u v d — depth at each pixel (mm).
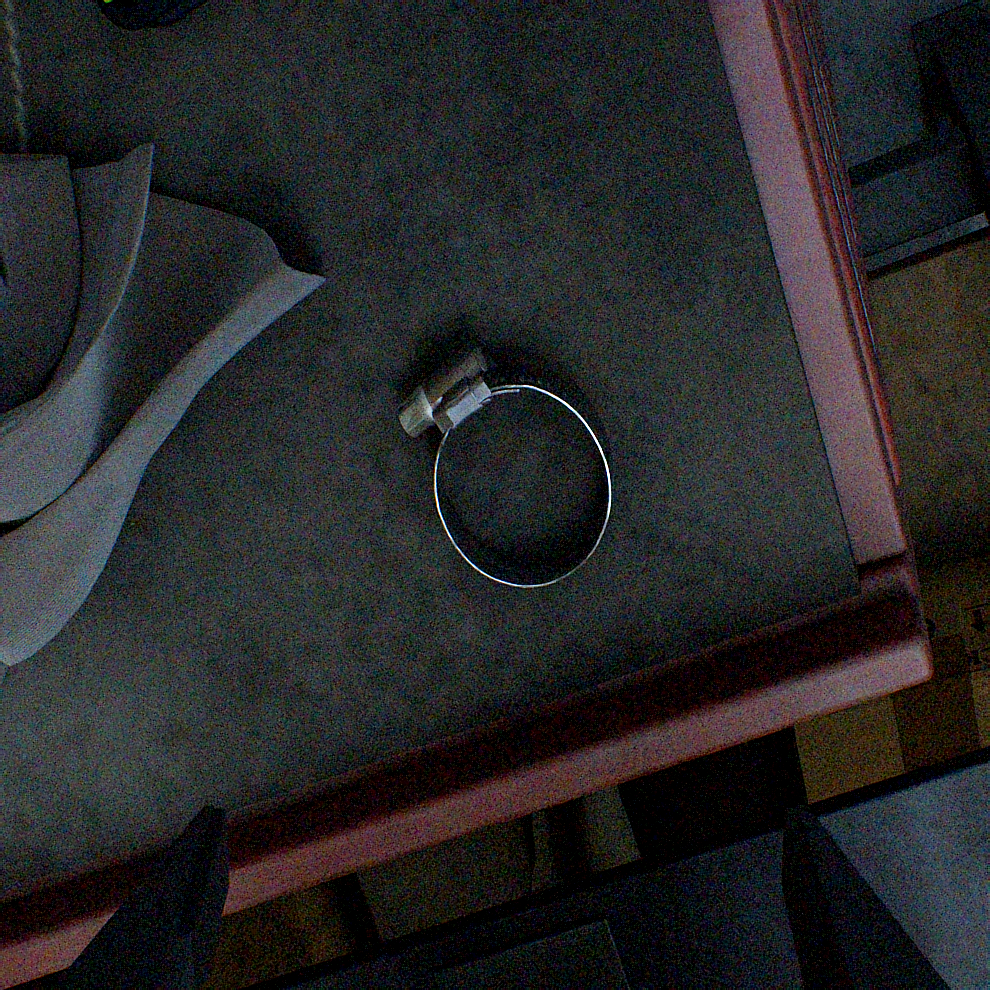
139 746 507
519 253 452
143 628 495
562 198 447
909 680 458
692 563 476
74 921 502
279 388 469
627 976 578
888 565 476
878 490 470
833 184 502
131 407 451
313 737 502
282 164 449
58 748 509
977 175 1142
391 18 436
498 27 435
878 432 467
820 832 286
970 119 1158
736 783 1282
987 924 564
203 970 271
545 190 447
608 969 576
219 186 452
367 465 474
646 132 440
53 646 498
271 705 499
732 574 477
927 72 1351
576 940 573
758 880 565
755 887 566
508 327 459
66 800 514
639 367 460
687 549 475
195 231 452
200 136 449
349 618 489
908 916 565
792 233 450
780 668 467
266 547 484
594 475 470
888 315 1163
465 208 450
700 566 477
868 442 466
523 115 441
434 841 484
